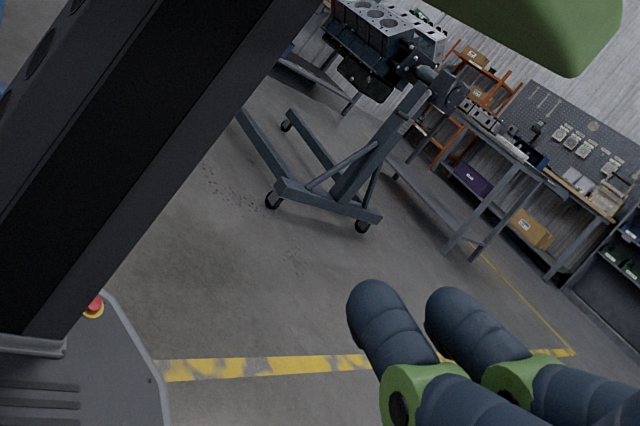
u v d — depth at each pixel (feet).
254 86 2.043
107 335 2.450
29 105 1.710
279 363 4.359
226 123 2.065
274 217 6.787
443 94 6.862
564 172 17.655
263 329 4.616
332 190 7.565
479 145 20.089
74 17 1.705
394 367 0.317
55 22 1.943
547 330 10.795
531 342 9.383
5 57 5.783
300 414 4.011
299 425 3.905
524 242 17.686
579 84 18.747
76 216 1.965
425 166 19.345
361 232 8.312
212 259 5.033
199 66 1.903
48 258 1.995
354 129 16.253
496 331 0.345
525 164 10.211
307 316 5.267
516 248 16.949
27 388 1.995
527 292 12.574
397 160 13.191
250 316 4.655
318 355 4.819
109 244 2.087
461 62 22.582
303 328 5.037
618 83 17.860
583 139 17.702
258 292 5.063
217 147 7.577
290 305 5.236
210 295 4.540
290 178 7.020
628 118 17.194
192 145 2.044
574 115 18.247
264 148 7.580
